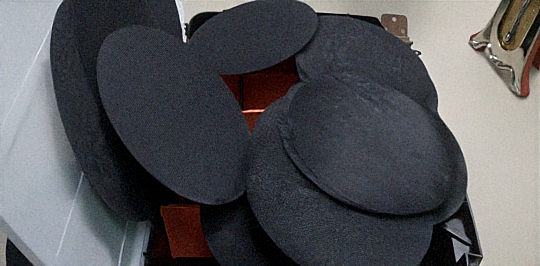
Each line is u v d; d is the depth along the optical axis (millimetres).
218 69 476
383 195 359
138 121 342
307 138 388
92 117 328
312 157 374
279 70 564
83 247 444
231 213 383
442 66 626
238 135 422
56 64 304
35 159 281
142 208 361
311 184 361
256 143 379
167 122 364
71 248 295
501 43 612
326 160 375
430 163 396
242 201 391
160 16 483
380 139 404
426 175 384
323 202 350
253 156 369
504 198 497
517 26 590
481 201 494
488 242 464
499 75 618
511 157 532
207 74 439
